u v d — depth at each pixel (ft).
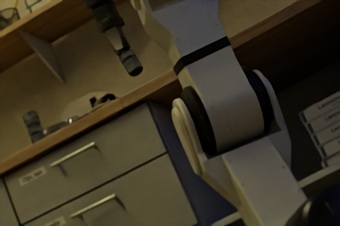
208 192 7.326
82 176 7.074
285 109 8.675
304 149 8.514
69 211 7.033
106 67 9.569
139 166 6.980
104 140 7.092
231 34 9.209
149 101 7.126
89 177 7.052
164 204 6.796
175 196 6.785
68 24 9.540
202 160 5.231
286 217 4.896
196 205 6.828
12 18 9.465
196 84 5.325
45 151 7.200
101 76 9.561
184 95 5.368
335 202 3.998
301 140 8.546
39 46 9.405
